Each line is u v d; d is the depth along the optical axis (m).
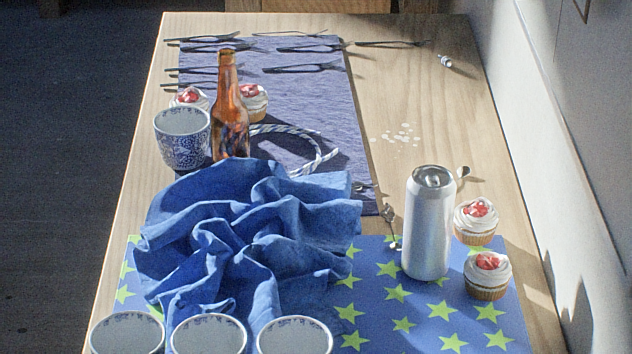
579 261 1.336
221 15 2.172
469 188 1.674
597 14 1.192
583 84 1.250
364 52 2.048
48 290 2.780
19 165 3.261
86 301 2.747
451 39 2.100
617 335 1.177
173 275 1.438
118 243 1.543
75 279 2.818
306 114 1.845
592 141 1.212
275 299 1.370
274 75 1.957
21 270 2.845
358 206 1.543
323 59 2.012
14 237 2.964
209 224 1.483
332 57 2.019
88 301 2.747
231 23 2.142
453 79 1.966
